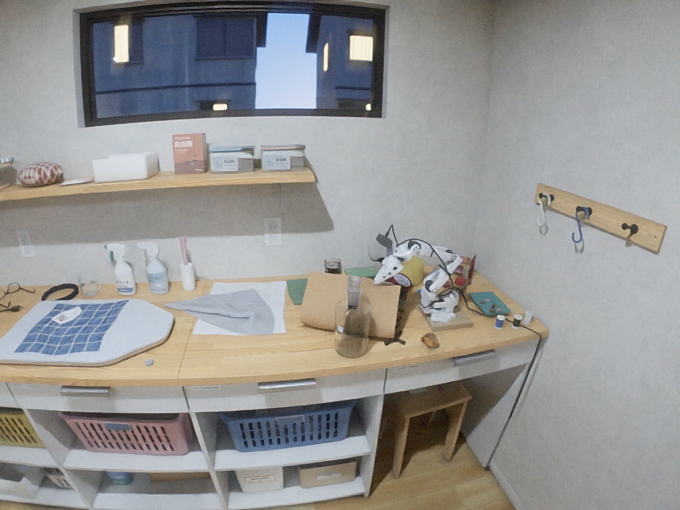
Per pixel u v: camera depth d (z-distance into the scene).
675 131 0.606
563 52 0.919
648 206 0.703
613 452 0.760
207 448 0.995
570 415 0.950
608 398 0.809
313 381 0.913
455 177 1.444
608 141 0.810
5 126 0.986
